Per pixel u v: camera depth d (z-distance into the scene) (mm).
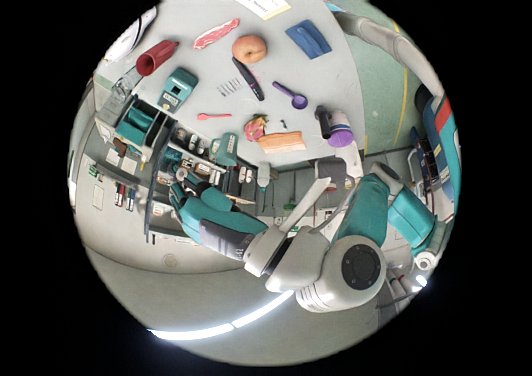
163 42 139
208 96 395
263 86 359
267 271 73
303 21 137
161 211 1312
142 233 1164
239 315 770
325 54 222
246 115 488
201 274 1708
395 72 541
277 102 418
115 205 880
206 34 173
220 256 2206
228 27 164
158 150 1647
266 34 195
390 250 1216
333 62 238
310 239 75
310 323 570
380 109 1118
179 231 1691
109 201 793
